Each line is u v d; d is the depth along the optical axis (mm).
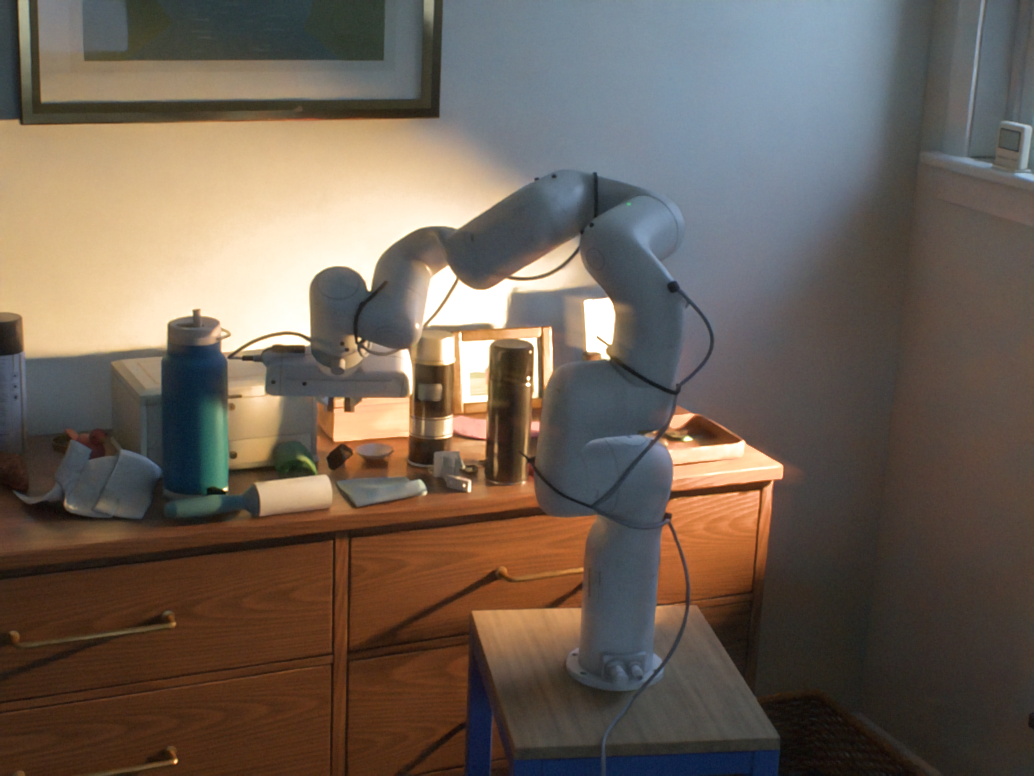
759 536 2691
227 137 2643
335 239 2759
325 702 2454
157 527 2297
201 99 2591
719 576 2680
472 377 2836
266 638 2388
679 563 2642
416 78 2721
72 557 2228
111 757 2341
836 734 3469
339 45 2655
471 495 2467
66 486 2338
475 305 2893
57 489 2339
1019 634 3032
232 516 2348
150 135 2594
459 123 2793
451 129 2790
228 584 2342
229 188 2666
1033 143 3019
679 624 2404
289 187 2705
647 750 2071
